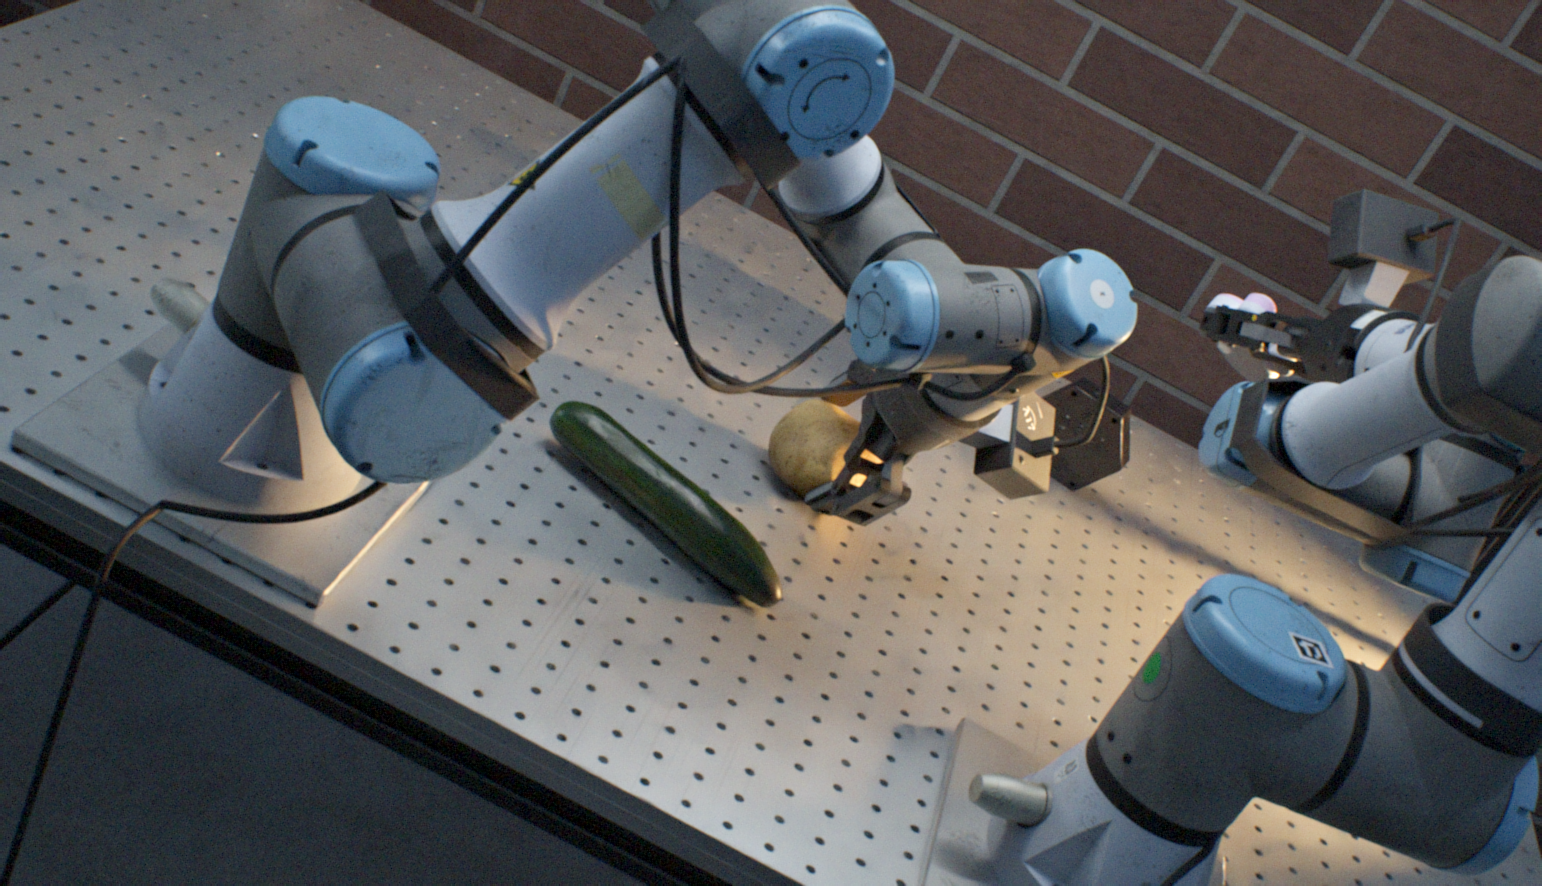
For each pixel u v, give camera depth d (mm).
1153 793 954
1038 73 1747
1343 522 1058
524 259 843
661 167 842
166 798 1735
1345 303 1207
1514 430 870
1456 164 1702
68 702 1777
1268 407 1034
